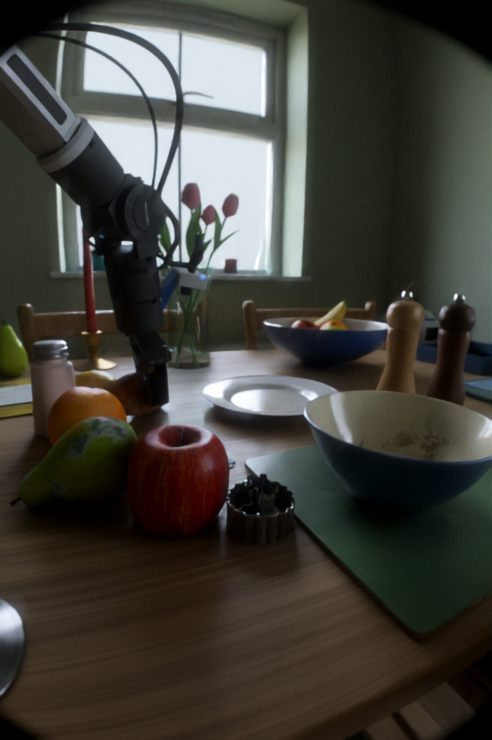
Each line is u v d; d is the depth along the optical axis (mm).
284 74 1425
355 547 231
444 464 203
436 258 1395
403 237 1543
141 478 229
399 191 1527
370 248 1589
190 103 1351
